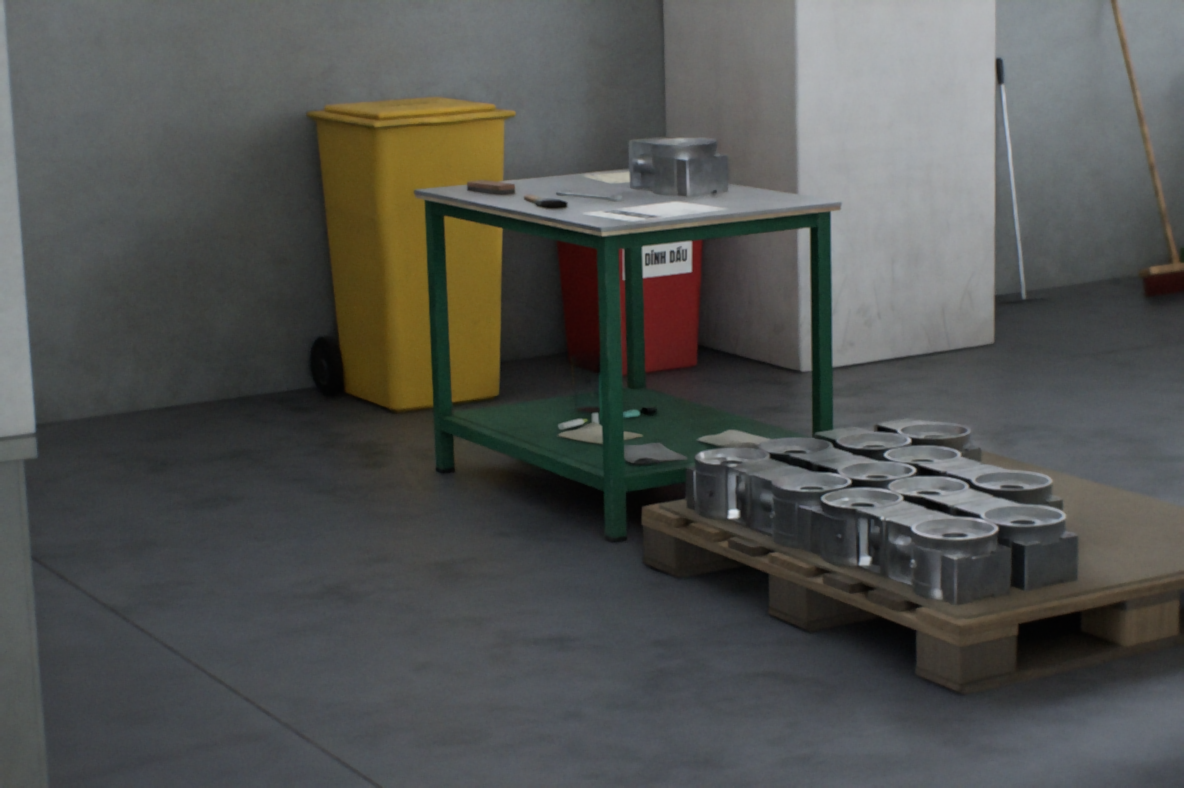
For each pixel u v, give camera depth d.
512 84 8.529
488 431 6.844
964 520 5.305
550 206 6.466
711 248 8.691
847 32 8.202
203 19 7.950
